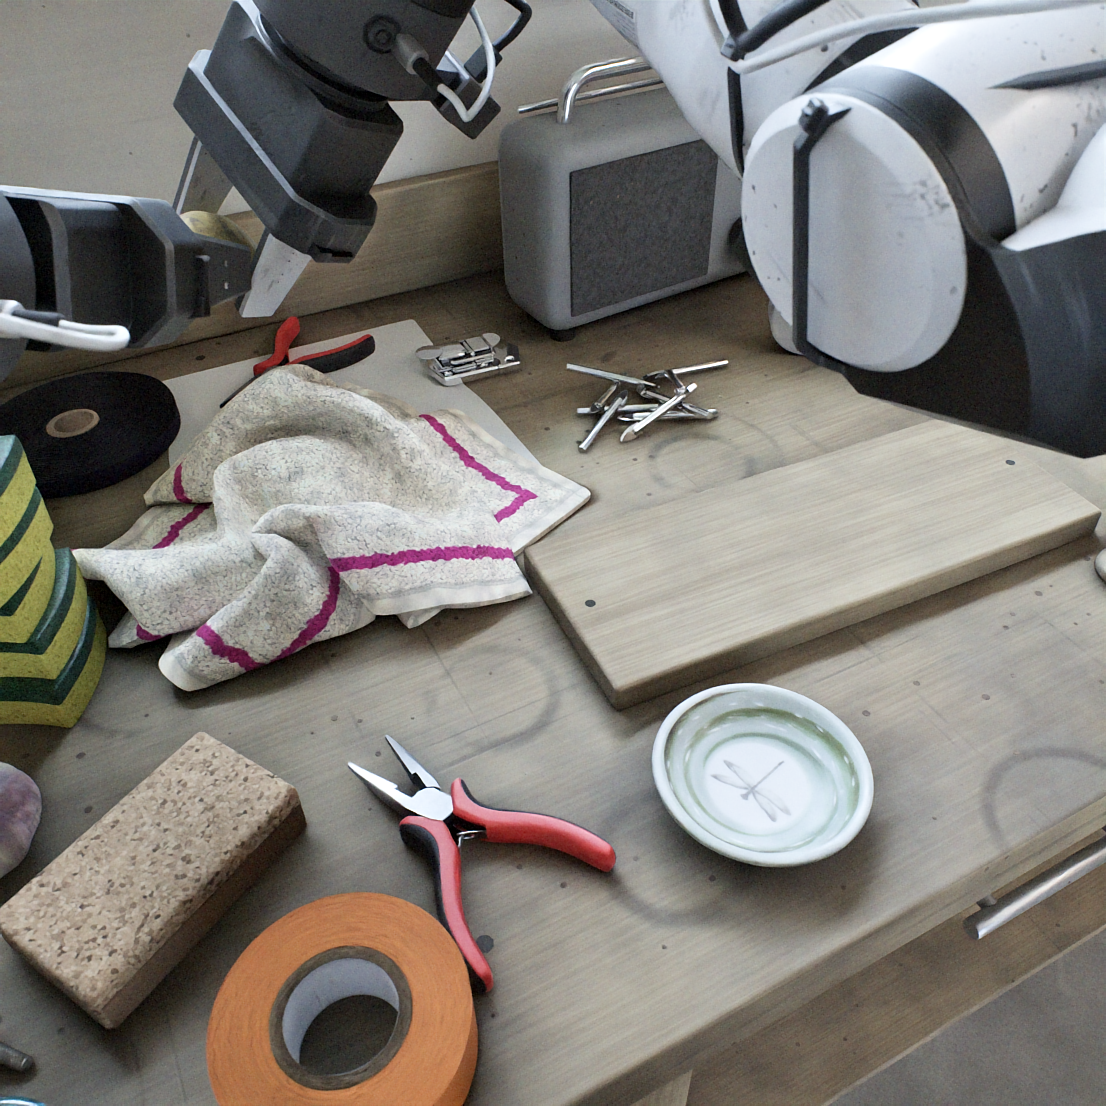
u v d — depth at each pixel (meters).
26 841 0.417
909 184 0.227
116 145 0.691
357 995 0.381
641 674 0.477
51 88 0.654
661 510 0.574
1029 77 0.235
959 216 0.227
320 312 0.814
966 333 0.245
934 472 0.595
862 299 0.260
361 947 0.364
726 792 0.437
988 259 0.227
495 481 0.623
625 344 0.762
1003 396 0.246
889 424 0.668
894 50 0.250
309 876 0.420
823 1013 1.028
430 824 0.421
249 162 0.446
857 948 0.398
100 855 0.398
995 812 0.436
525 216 0.707
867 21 0.242
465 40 0.761
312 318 0.806
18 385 0.734
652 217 0.724
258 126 0.441
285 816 0.421
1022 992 1.263
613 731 0.475
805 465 0.604
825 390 0.703
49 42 0.639
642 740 0.470
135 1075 0.360
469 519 0.559
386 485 0.593
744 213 0.281
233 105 0.446
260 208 0.448
